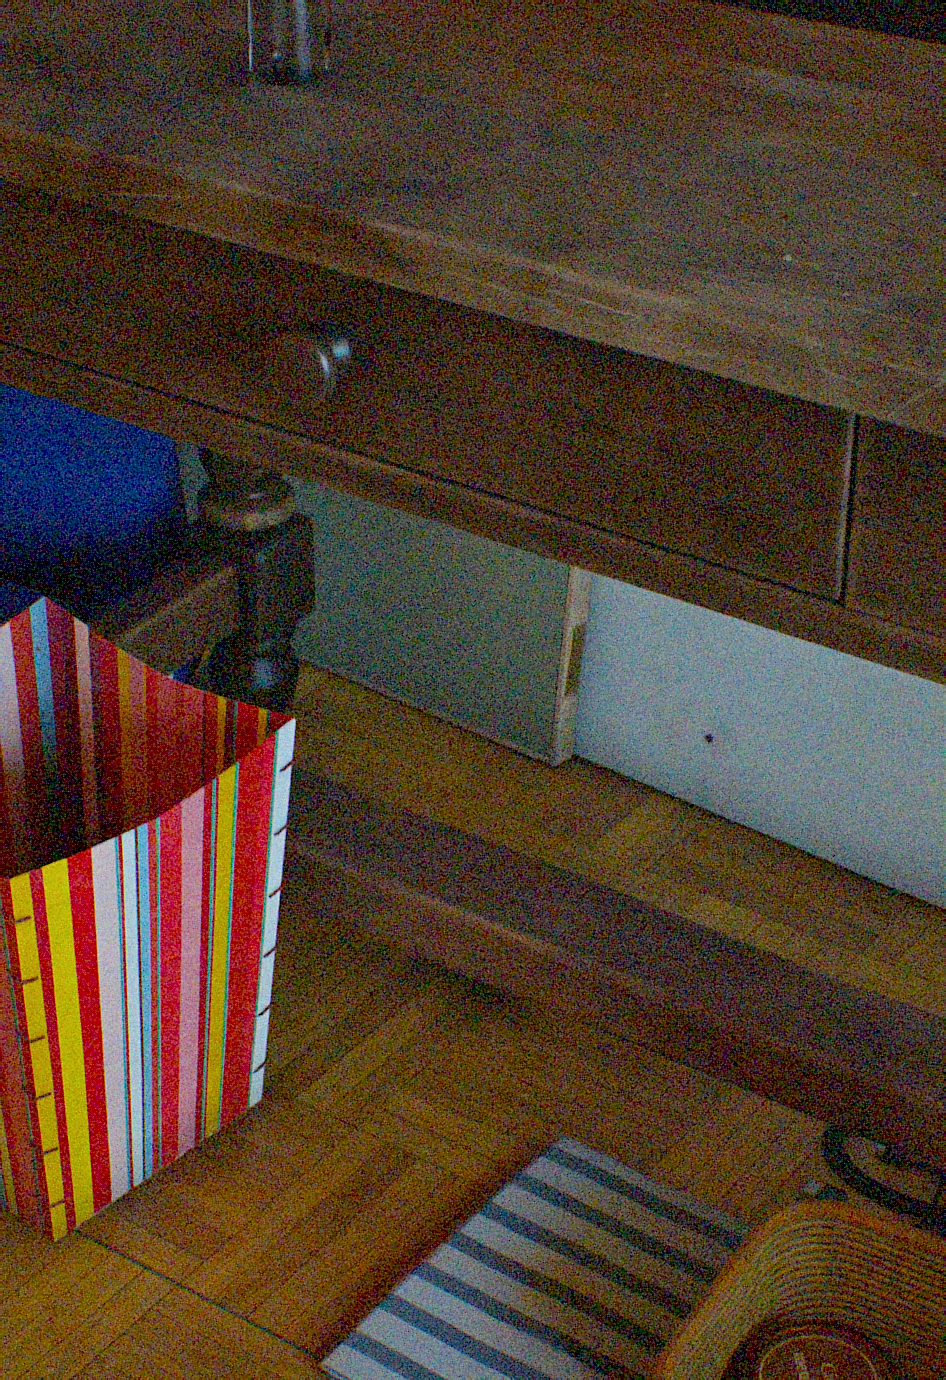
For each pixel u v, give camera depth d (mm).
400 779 2184
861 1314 1648
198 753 1766
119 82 1306
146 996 1693
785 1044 1669
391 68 1327
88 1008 1651
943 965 1986
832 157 1231
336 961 1981
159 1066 1736
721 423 1163
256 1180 1780
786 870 2085
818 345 1064
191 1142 1801
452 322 1219
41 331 1366
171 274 1300
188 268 1293
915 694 1998
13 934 1570
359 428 1277
